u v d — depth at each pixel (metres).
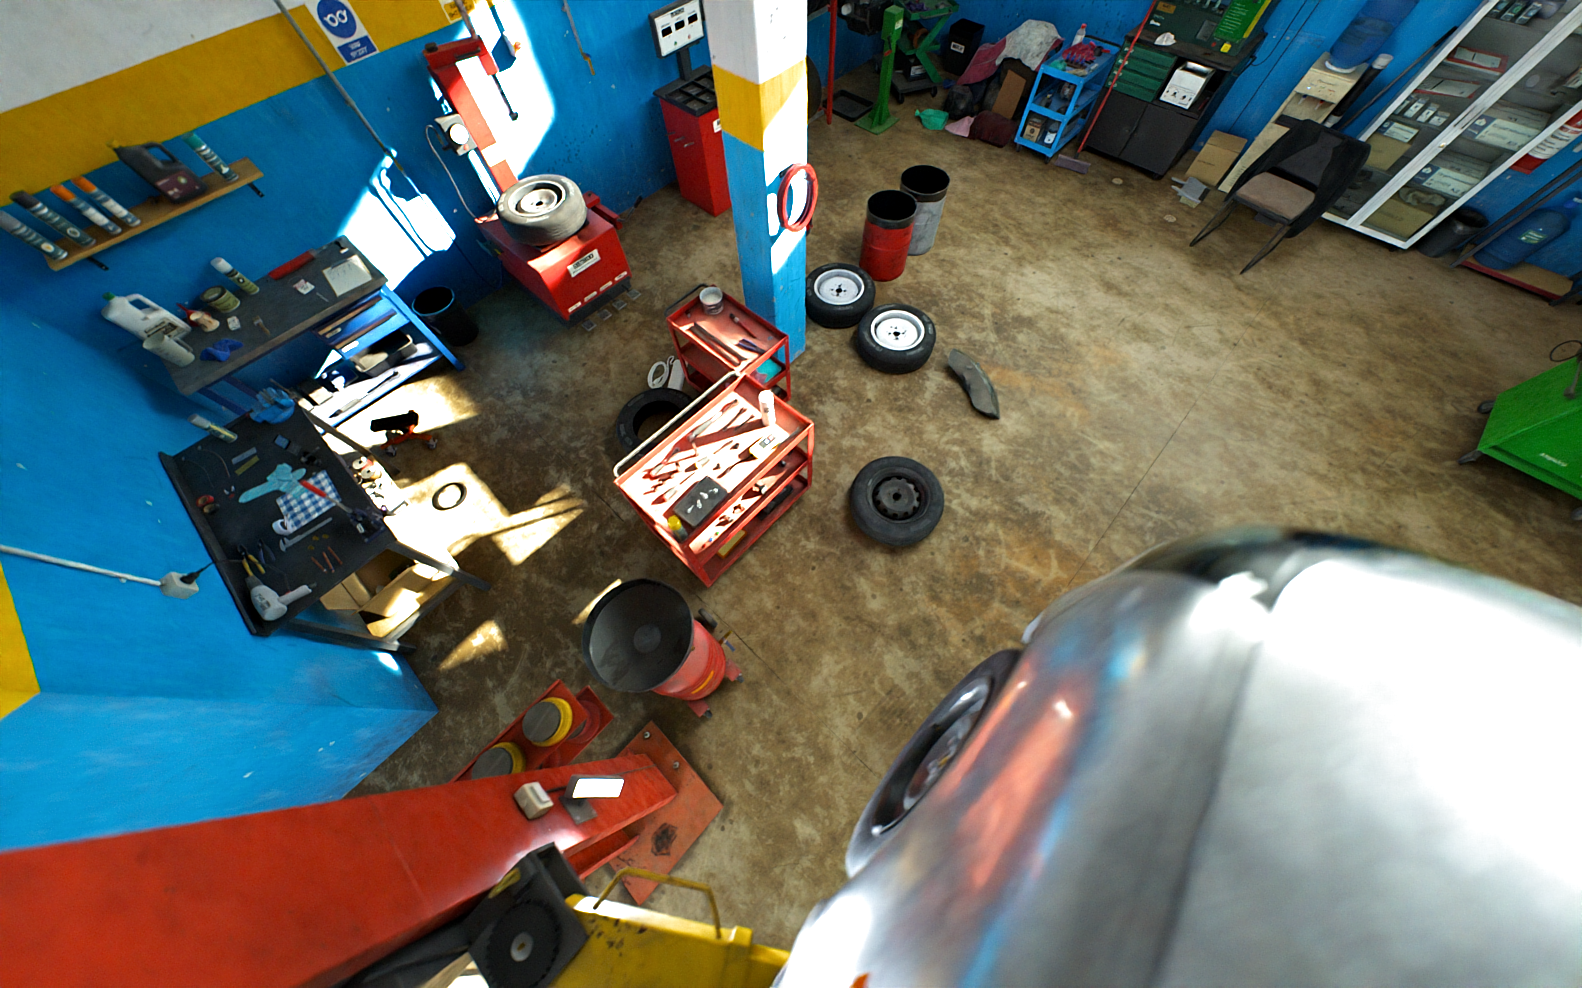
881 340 3.658
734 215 2.797
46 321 2.593
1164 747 0.463
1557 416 2.767
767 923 2.268
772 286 3.016
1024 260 4.194
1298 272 4.027
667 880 0.996
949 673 2.729
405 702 2.539
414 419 3.379
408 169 3.309
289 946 0.646
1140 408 3.478
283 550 2.260
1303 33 3.903
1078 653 0.634
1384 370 3.559
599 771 1.909
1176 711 0.485
